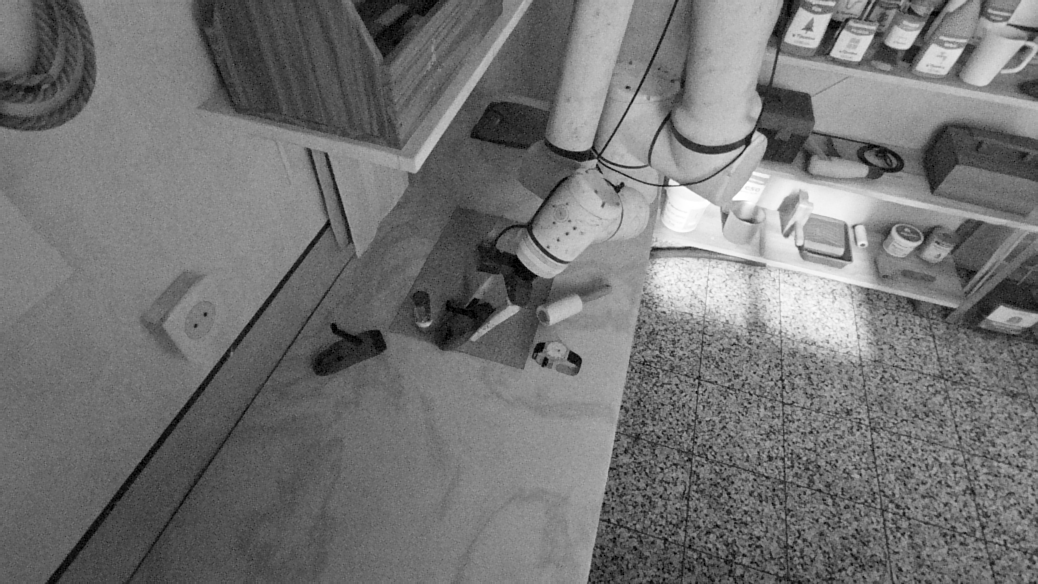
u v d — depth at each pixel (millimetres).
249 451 864
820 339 2173
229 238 767
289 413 909
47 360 551
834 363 2102
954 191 1913
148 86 583
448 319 1047
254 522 797
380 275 1113
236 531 788
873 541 1682
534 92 2433
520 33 2030
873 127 2127
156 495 757
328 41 539
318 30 533
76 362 583
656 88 1096
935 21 1763
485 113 1504
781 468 1817
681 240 2357
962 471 1846
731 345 2130
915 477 1823
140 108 580
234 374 859
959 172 1861
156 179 623
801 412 1957
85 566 667
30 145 484
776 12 1642
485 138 1409
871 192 1944
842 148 2105
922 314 2286
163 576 746
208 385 805
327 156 909
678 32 2073
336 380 953
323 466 855
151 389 697
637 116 1101
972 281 2281
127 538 724
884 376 2076
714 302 2267
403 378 963
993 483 1824
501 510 826
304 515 807
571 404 948
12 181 478
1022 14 1738
